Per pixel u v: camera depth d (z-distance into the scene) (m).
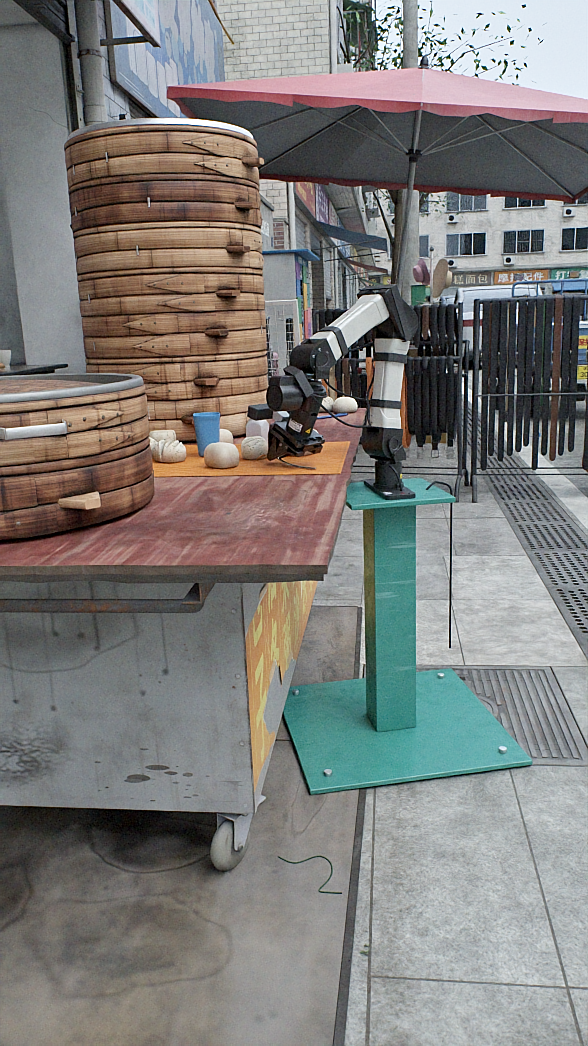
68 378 1.609
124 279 2.043
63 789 1.498
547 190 7.338
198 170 1.995
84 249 2.099
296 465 1.734
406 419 4.624
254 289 2.185
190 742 1.443
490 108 4.595
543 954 1.291
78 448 1.232
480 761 1.817
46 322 4.176
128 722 1.447
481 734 1.933
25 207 4.040
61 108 3.902
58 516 1.231
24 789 1.508
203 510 1.378
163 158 1.963
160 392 2.097
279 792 1.754
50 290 4.131
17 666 1.443
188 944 1.335
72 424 1.217
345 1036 1.158
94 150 1.991
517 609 2.783
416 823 1.636
